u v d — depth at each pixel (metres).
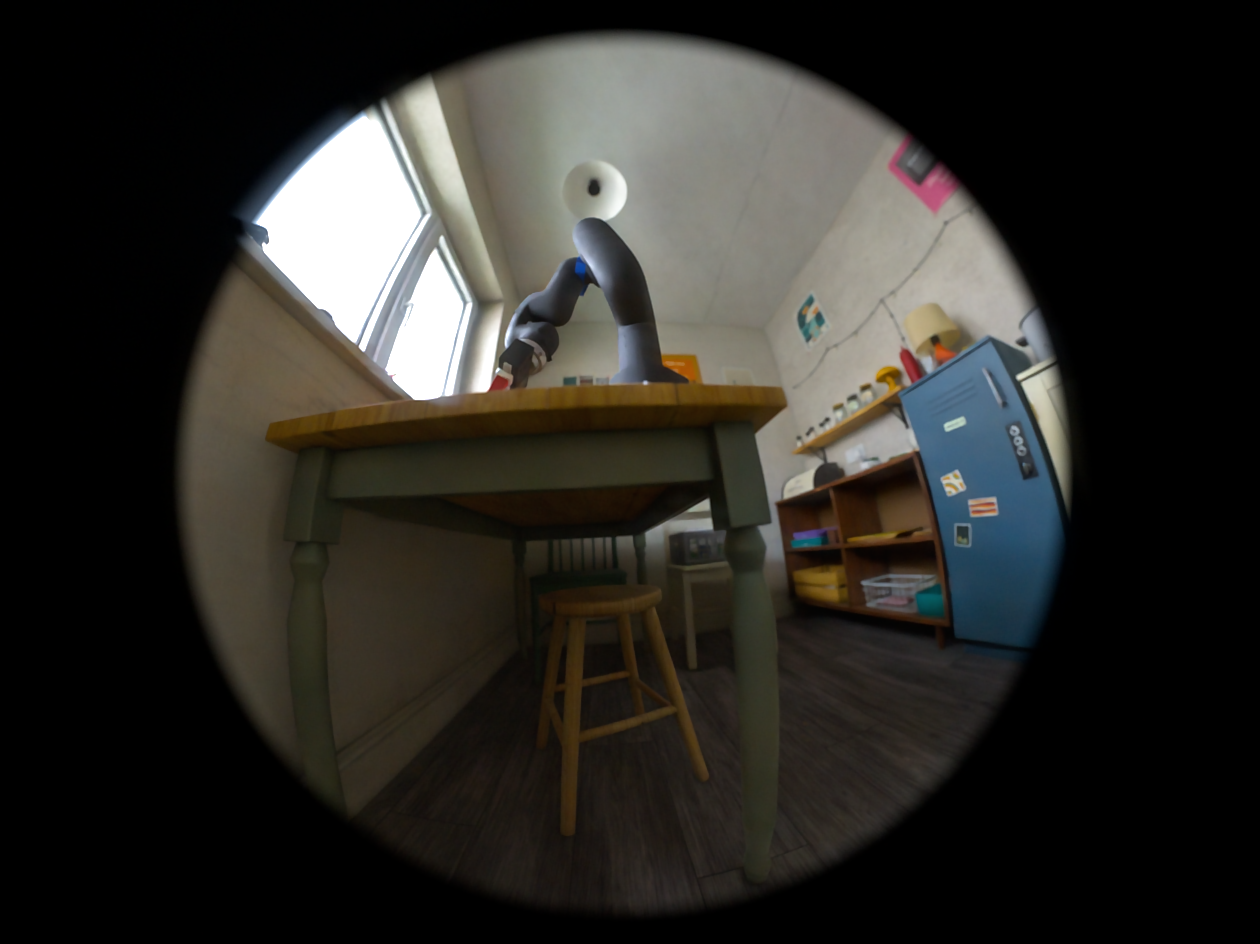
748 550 0.333
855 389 1.427
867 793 0.301
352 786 0.297
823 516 1.748
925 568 0.996
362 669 0.442
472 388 1.350
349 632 0.434
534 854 0.281
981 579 0.565
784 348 2.063
